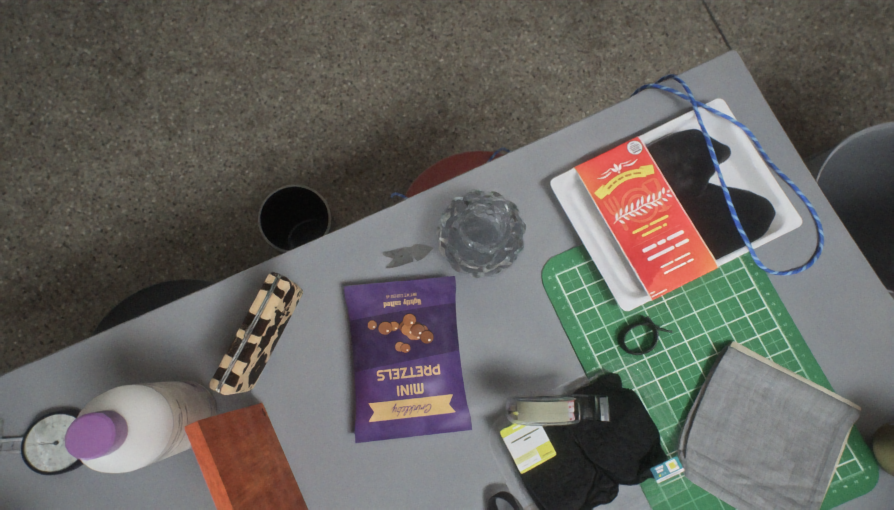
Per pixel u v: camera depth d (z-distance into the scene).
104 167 1.430
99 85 1.461
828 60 1.569
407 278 0.676
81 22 1.484
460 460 0.646
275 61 1.496
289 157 1.457
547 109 1.513
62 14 1.484
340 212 1.442
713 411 0.658
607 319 0.678
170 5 1.504
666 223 0.675
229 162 1.447
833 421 0.662
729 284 0.691
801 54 1.569
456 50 1.526
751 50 1.565
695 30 1.567
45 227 1.400
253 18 1.511
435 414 0.627
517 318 0.675
